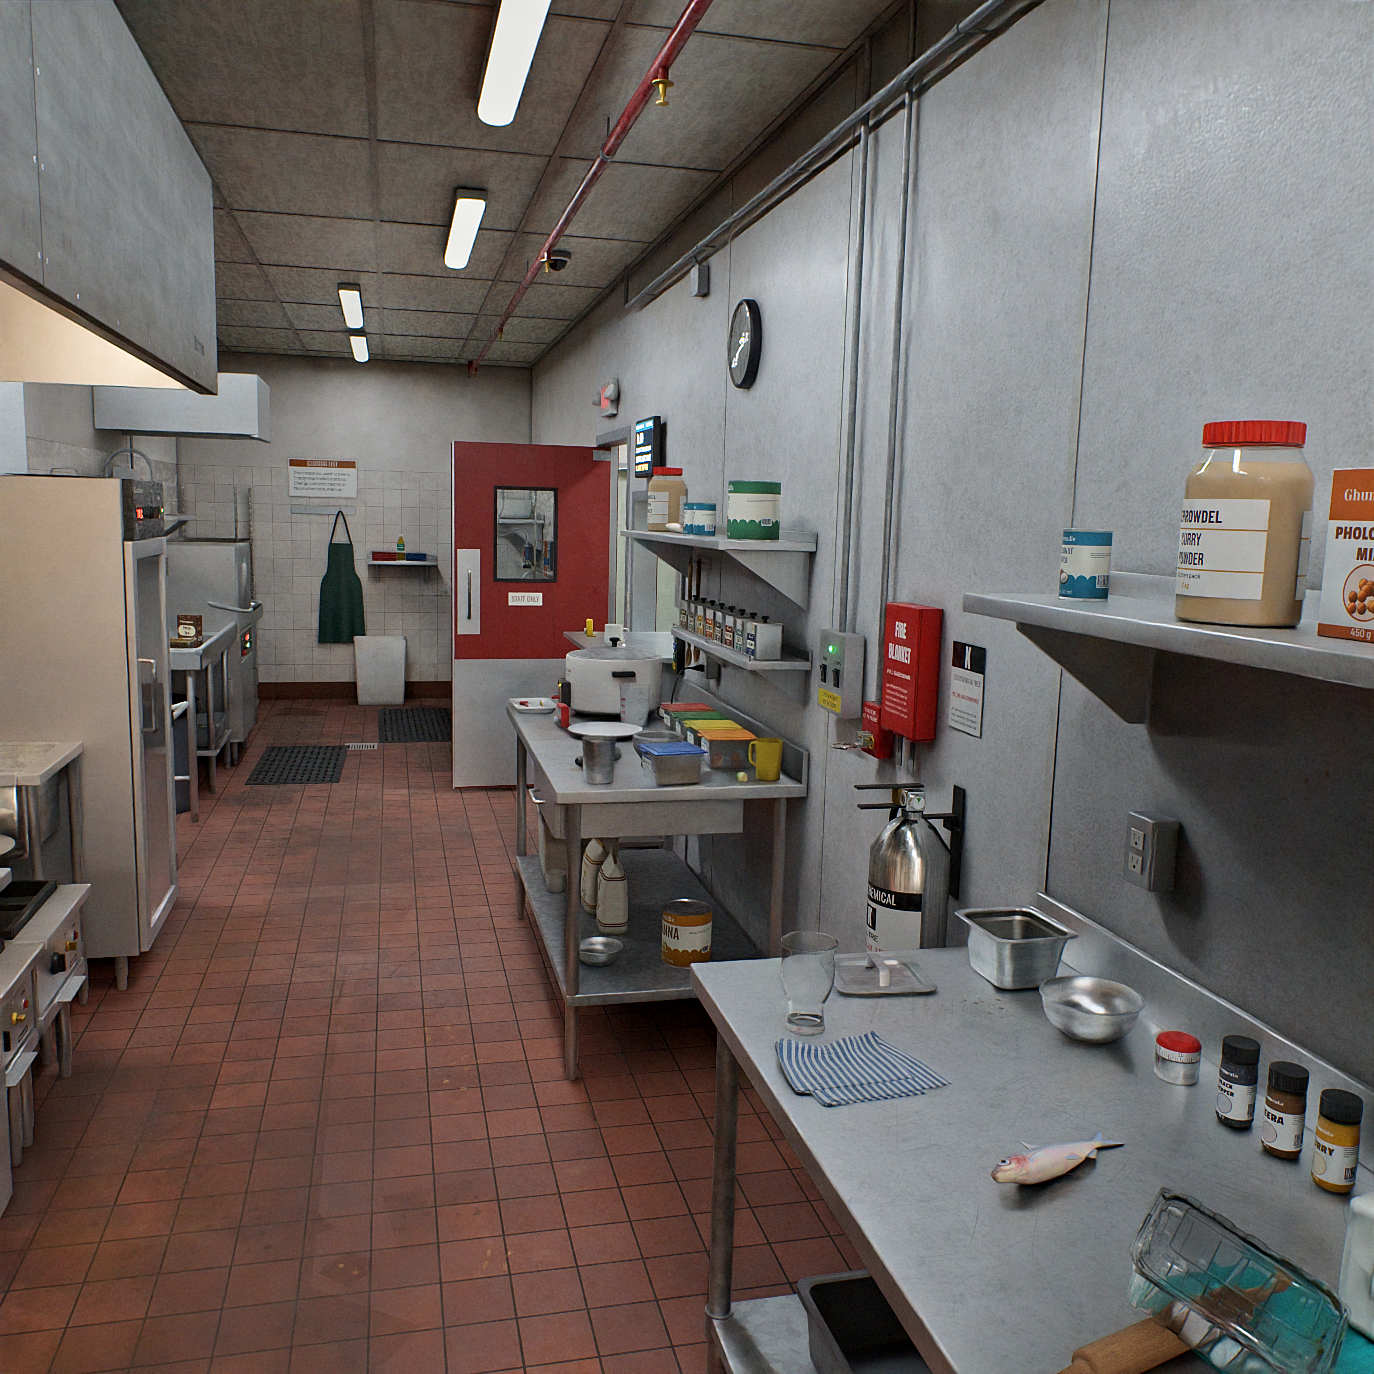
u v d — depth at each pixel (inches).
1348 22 62.26
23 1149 125.70
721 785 142.35
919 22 112.32
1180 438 75.78
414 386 409.97
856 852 129.39
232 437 322.73
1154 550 78.46
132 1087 139.49
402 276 256.36
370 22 120.73
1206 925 73.76
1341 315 62.89
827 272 136.41
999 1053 72.88
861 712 127.67
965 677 104.17
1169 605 73.19
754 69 131.38
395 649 405.83
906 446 115.97
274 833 247.69
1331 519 54.50
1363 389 61.51
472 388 414.43
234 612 303.83
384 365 406.76
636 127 152.36
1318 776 64.73
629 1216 116.76
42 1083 139.88
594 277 251.96
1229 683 71.55
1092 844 85.71
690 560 193.47
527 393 418.90
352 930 192.77
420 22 120.96
